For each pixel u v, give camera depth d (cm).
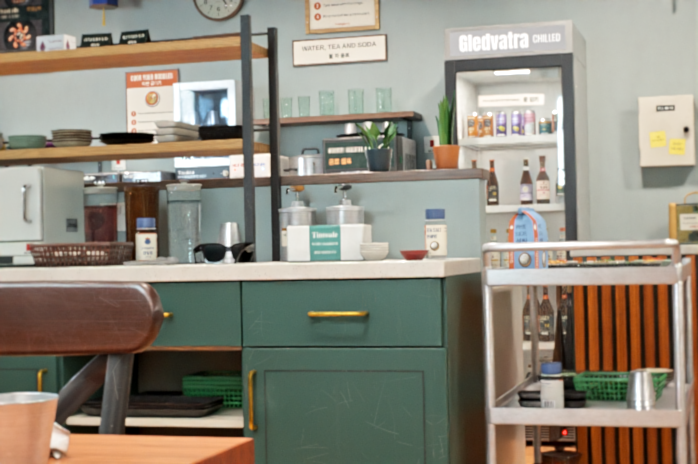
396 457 317.0
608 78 646.5
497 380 381.7
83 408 344.9
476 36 602.4
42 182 367.5
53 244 345.3
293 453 324.5
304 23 691.7
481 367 357.6
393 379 317.3
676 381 315.8
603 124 647.1
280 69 695.4
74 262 345.3
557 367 328.1
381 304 318.3
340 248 333.9
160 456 124.0
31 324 154.5
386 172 368.2
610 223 645.8
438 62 671.0
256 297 327.5
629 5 643.9
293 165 661.9
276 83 375.0
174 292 333.9
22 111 739.1
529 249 319.8
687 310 393.0
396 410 317.1
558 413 323.2
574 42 598.4
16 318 155.3
